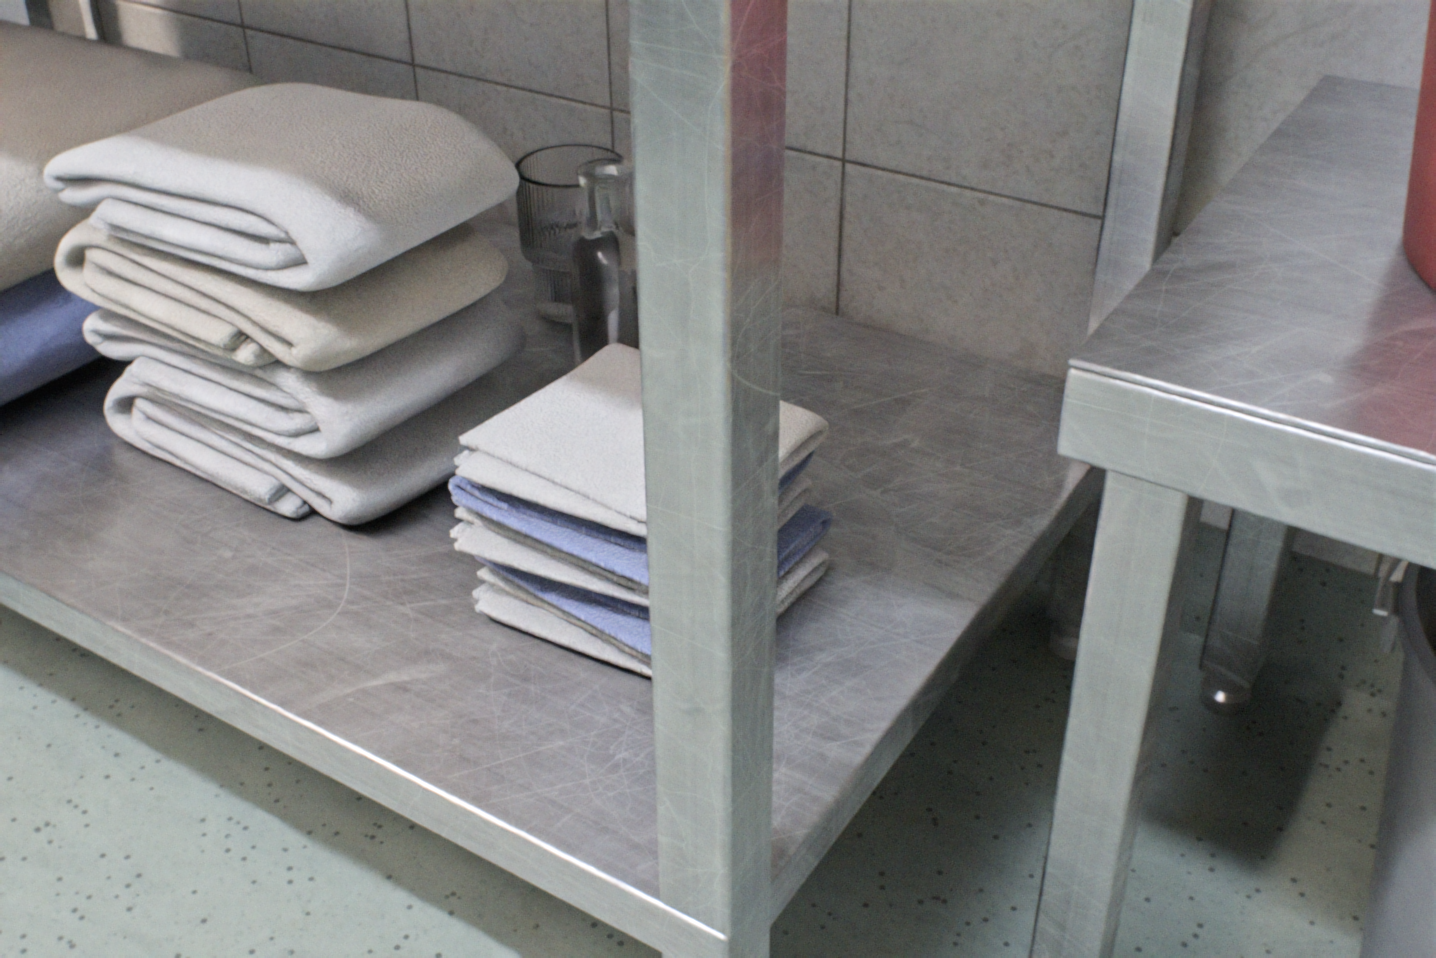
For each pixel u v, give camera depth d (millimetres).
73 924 885
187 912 892
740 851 607
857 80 1028
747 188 458
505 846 683
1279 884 904
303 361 797
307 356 794
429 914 889
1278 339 593
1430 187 615
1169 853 925
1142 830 941
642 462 757
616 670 766
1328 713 1029
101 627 806
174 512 888
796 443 771
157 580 832
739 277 469
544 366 1034
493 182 857
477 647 782
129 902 898
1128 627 664
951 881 908
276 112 886
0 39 1190
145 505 894
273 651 780
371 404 835
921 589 821
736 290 470
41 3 1381
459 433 913
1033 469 921
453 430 912
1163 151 868
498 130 1231
